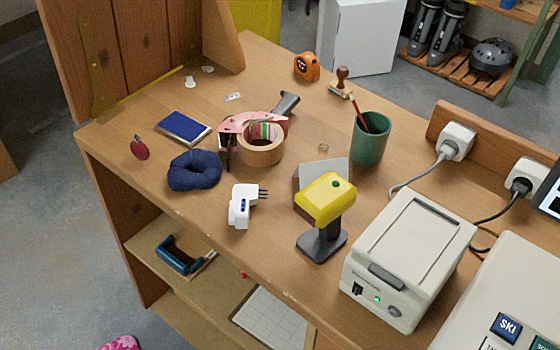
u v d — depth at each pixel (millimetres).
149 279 1630
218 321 1270
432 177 1052
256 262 894
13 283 1885
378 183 1034
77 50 983
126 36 1065
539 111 2705
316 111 1179
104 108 1137
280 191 1009
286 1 3378
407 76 2867
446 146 1032
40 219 2088
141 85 1195
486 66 2679
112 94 1131
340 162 959
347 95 1200
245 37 1376
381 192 1018
